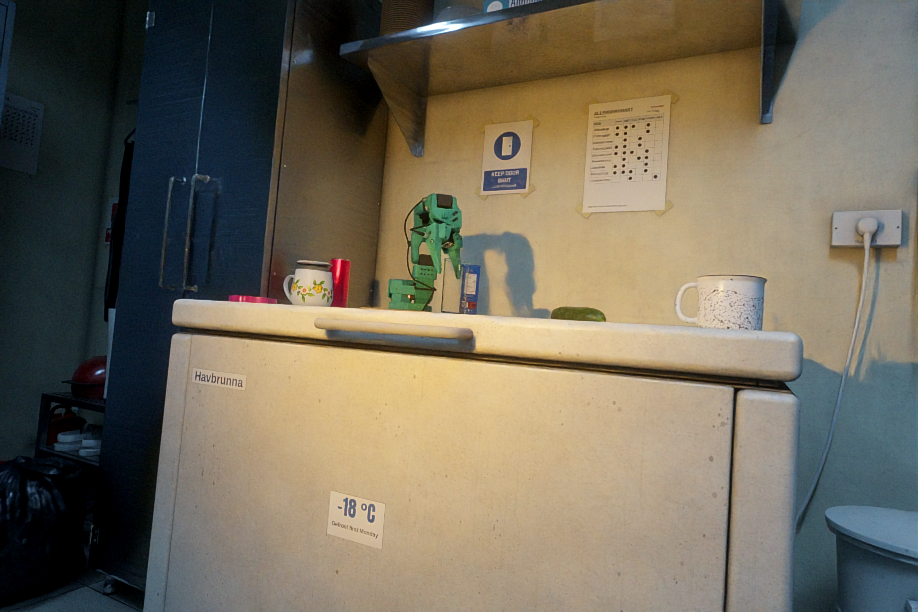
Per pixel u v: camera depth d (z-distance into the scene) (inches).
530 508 31.36
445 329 32.46
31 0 91.69
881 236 47.61
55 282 96.40
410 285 51.97
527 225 63.95
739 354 27.11
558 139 63.11
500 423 32.61
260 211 57.52
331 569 37.20
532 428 31.70
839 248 50.07
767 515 26.15
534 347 31.88
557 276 61.82
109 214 100.98
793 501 25.90
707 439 27.57
